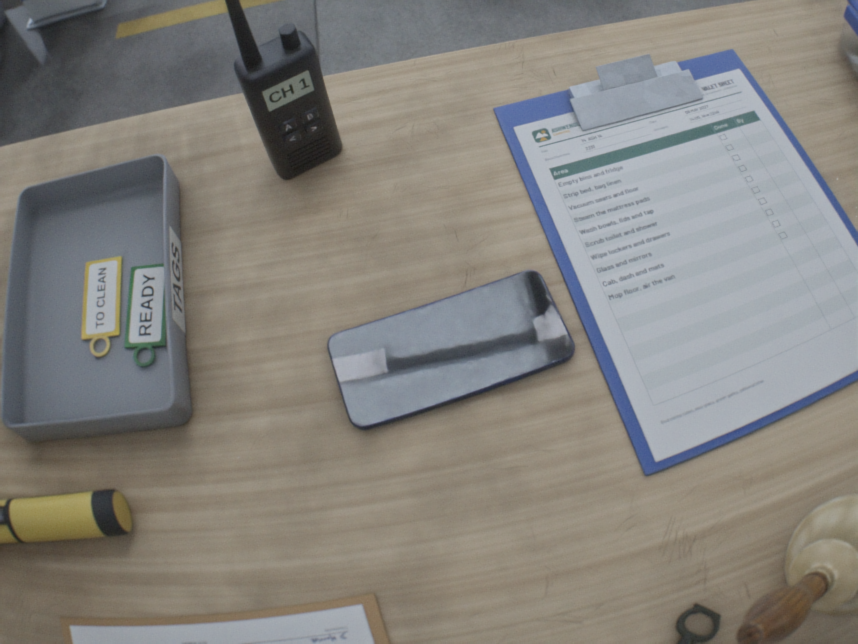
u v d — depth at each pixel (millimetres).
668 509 378
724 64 622
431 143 578
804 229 502
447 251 511
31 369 436
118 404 424
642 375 437
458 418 427
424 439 418
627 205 526
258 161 572
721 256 492
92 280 489
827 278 473
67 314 470
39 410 414
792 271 479
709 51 637
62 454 396
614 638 324
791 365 431
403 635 330
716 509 374
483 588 351
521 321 462
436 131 586
